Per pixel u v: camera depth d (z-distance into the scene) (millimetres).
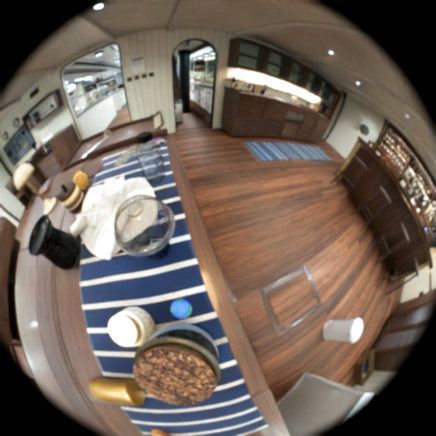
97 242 271
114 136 755
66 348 112
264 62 1232
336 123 2734
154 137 583
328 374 415
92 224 281
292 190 1707
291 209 1524
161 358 90
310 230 1380
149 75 1277
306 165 2143
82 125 1528
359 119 1757
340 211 1598
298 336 781
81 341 146
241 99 1671
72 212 326
